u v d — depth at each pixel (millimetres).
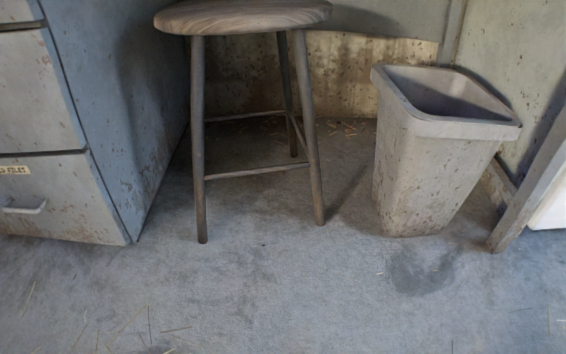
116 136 524
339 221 716
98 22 413
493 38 683
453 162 503
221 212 736
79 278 571
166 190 792
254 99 1046
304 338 505
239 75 987
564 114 402
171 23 392
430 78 612
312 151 589
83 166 439
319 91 1025
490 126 427
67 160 430
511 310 508
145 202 664
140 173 637
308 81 512
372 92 1022
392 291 573
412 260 627
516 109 628
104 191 489
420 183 539
